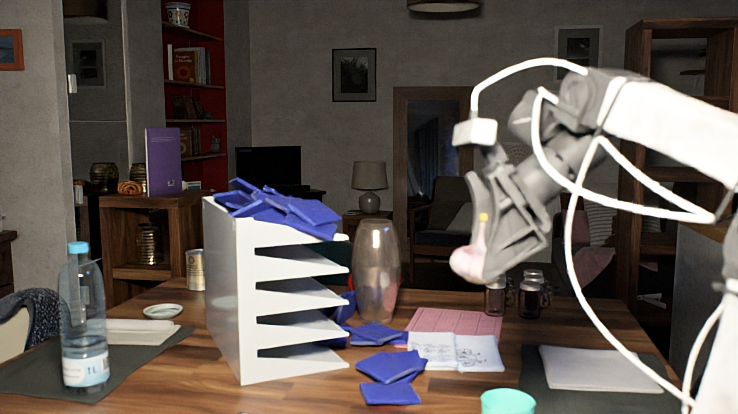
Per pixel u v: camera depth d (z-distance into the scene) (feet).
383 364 3.984
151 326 4.829
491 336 4.643
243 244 3.816
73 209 8.146
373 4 18.542
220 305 4.399
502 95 18.173
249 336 3.901
